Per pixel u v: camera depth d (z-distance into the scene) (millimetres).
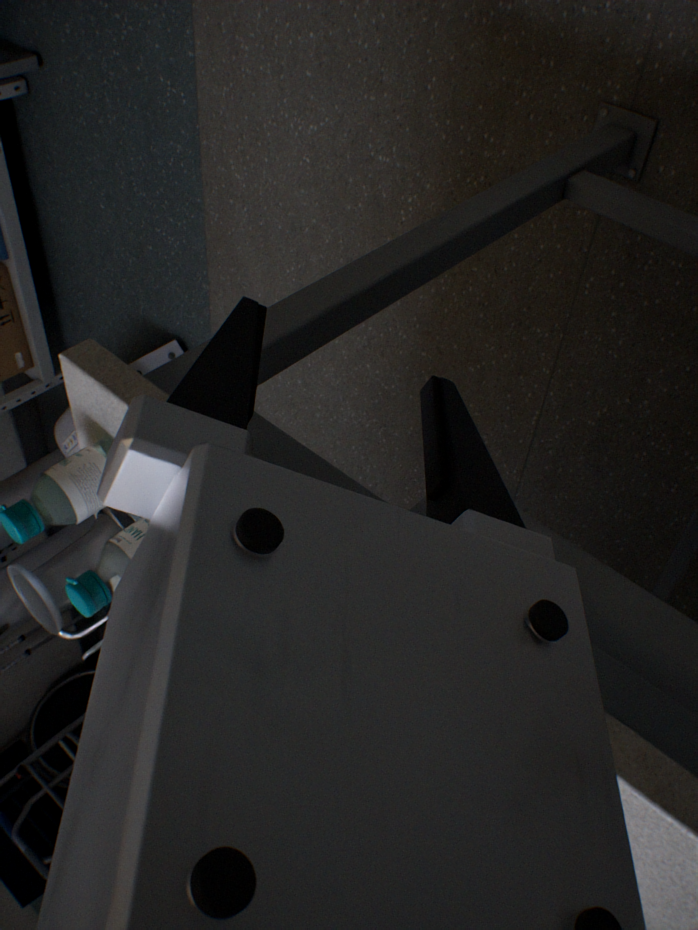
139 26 1588
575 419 1351
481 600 115
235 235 1718
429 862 88
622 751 410
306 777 87
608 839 101
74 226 2167
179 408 128
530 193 898
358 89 1309
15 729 4016
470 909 87
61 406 2883
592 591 555
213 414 134
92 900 79
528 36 1076
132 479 125
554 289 1251
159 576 102
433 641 107
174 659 88
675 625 539
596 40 1019
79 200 2081
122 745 90
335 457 1883
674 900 419
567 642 119
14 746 3812
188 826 78
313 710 92
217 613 94
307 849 82
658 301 1143
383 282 761
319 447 1907
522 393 1402
